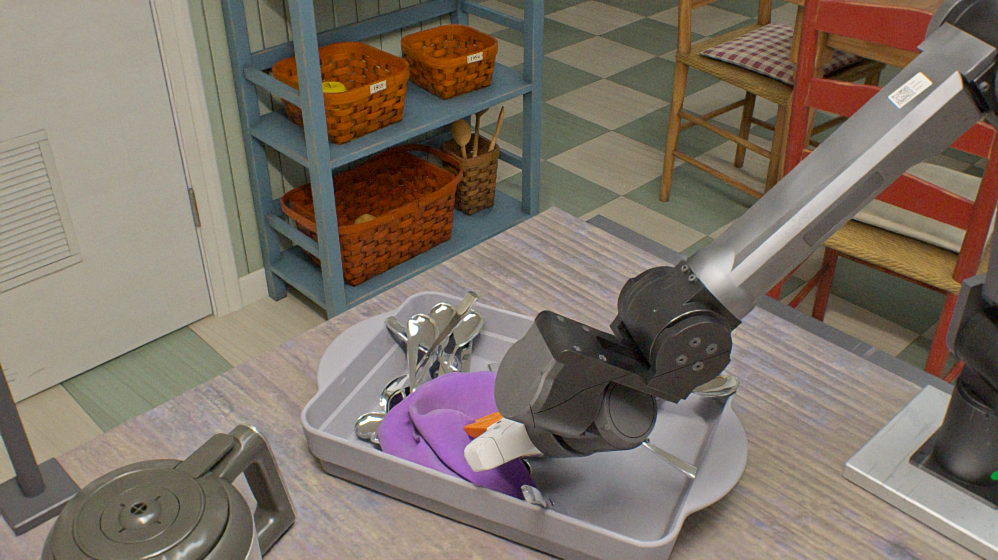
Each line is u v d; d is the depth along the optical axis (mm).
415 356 941
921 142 624
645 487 866
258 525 803
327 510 853
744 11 4169
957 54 616
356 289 2275
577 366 649
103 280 2124
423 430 843
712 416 922
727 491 786
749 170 2990
